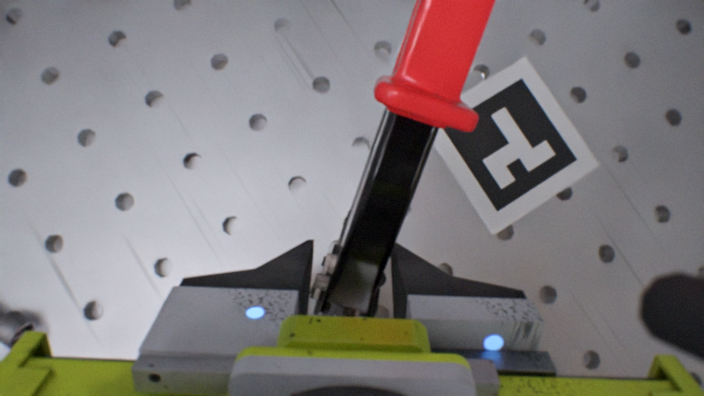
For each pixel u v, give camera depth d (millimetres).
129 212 332
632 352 338
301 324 119
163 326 135
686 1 378
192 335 132
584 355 348
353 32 359
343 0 362
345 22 360
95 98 341
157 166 337
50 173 332
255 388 110
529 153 354
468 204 346
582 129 359
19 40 344
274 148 344
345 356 113
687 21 376
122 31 349
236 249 332
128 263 327
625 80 366
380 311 344
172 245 330
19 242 325
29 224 327
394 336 117
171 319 137
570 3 372
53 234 328
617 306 342
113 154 337
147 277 327
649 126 362
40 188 331
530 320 143
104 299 323
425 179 347
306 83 351
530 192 350
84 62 344
